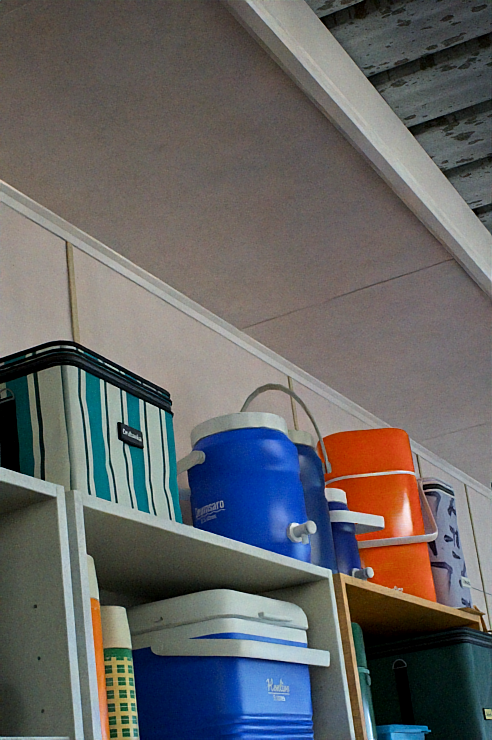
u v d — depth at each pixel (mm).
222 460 2102
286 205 2230
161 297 2495
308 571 2078
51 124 1887
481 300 2765
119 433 1690
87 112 1868
